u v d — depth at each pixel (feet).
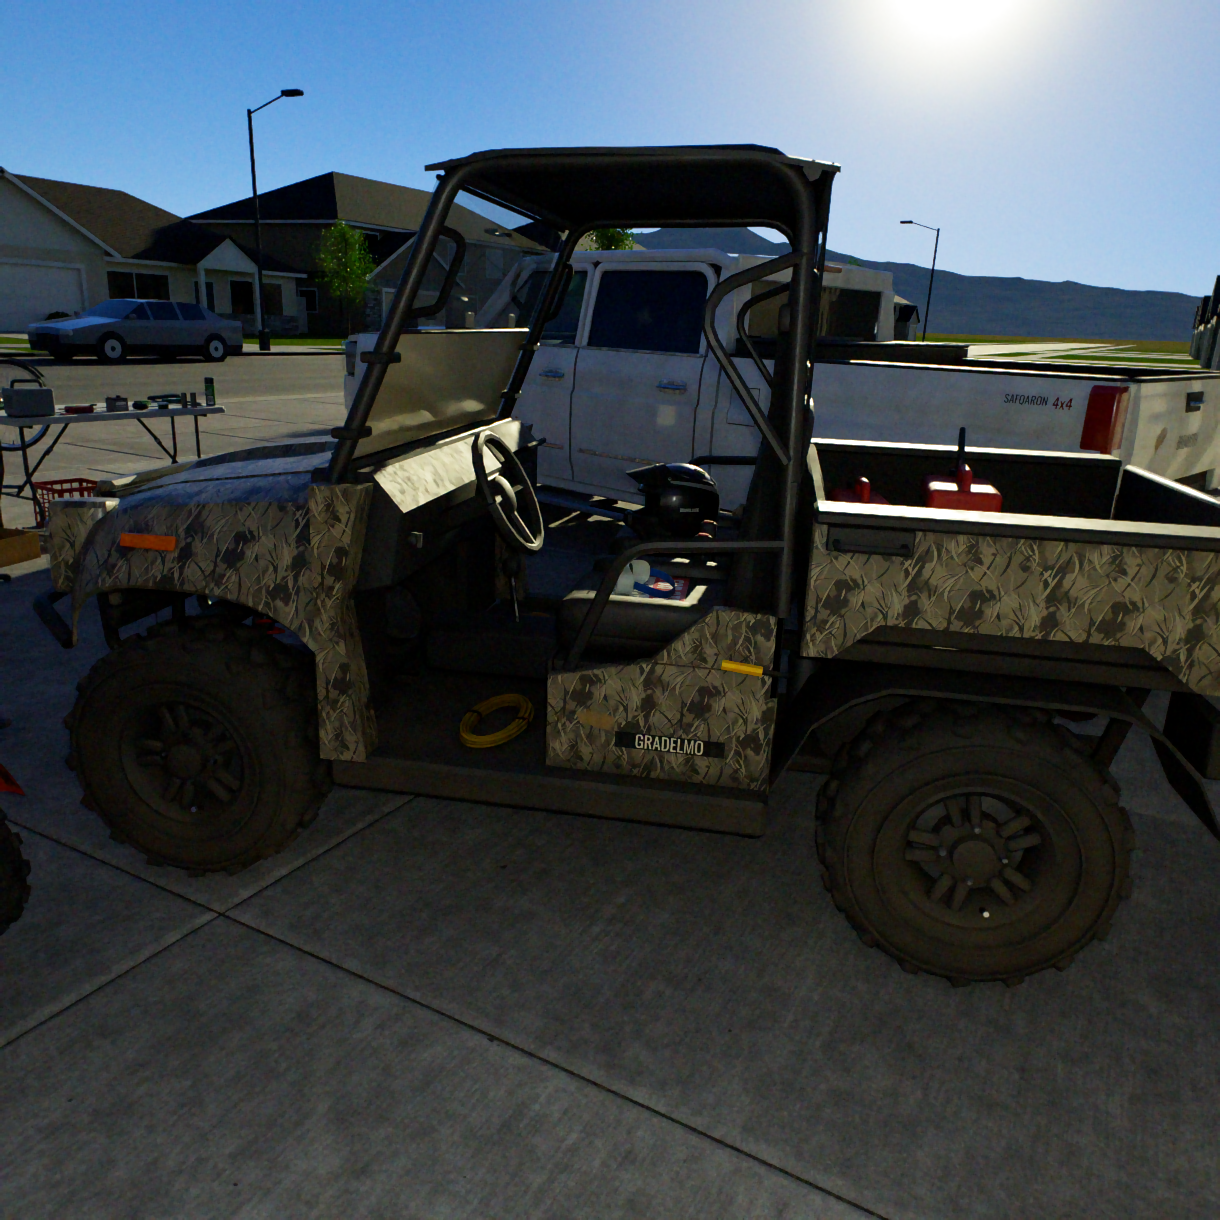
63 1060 6.429
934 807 7.365
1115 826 6.836
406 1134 5.946
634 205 10.175
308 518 7.478
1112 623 6.710
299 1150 5.810
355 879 8.538
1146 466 14.388
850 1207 5.603
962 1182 5.798
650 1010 7.080
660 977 7.437
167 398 23.041
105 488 9.104
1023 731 6.787
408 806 9.825
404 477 7.901
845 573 6.933
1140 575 6.593
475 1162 5.772
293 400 51.147
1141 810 10.484
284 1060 6.483
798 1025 7.000
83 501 7.993
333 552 7.280
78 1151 5.763
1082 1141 6.139
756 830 7.301
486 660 9.776
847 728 8.519
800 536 9.475
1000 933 7.235
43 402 19.367
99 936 7.663
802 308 6.582
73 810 9.507
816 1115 6.221
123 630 14.673
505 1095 6.265
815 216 6.479
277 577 7.516
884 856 7.219
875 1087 6.472
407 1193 5.558
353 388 25.784
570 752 7.704
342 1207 5.461
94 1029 6.703
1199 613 6.595
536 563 19.716
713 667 7.300
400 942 7.717
